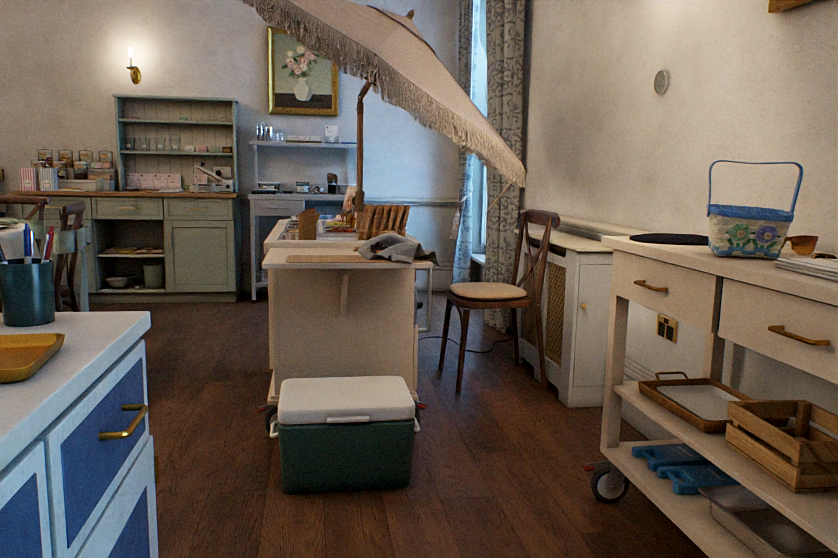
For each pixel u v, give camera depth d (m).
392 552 1.887
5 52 5.269
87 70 5.381
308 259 2.156
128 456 0.944
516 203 4.407
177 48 5.459
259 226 5.789
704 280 1.596
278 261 2.119
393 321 2.651
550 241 3.256
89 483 0.775
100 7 5.323
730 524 1.658
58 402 0.684
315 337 2.613
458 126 2.436
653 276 1.836
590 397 3.105
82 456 0.752
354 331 2.633
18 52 5.284
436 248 6.064
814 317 1.247
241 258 5.743
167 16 5.410
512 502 2.189
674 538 1.990
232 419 2.869
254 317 4.866
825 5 1.822
